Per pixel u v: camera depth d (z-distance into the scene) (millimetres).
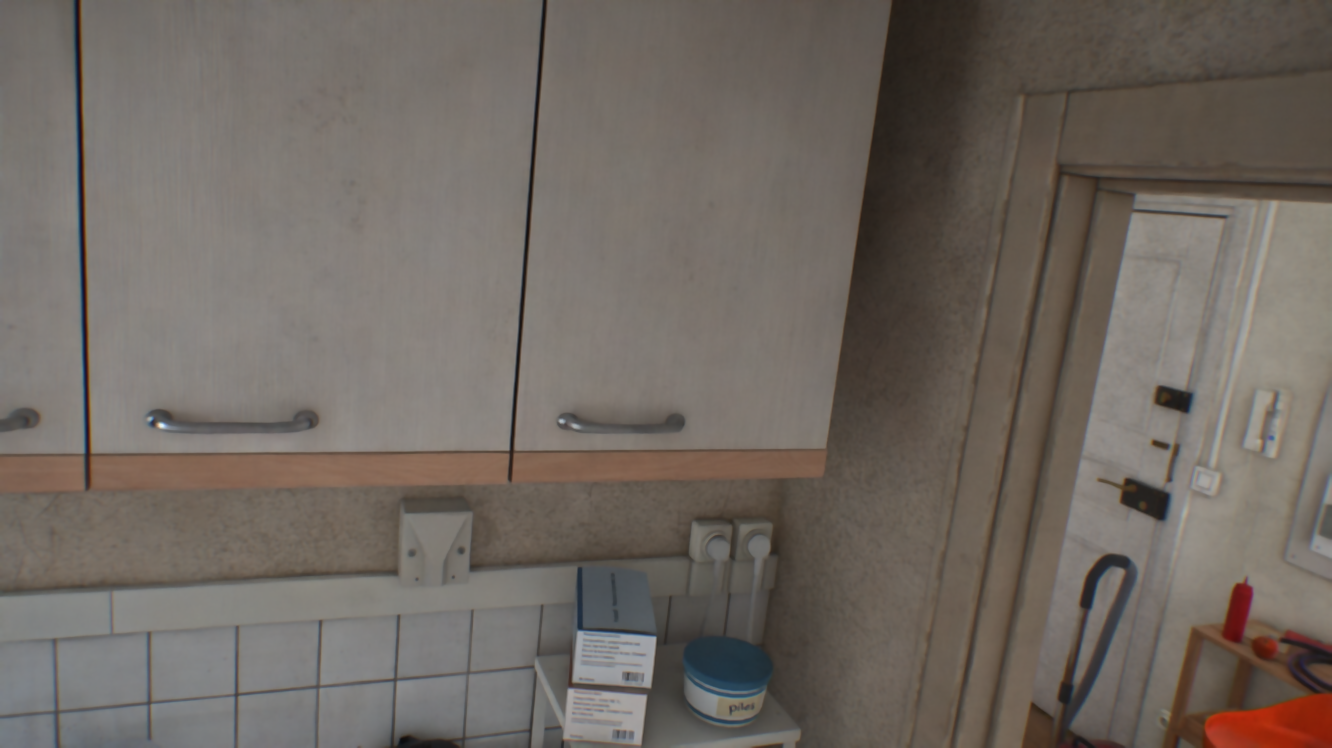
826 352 1074
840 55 994
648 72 924
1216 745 2160
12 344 784
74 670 1178
